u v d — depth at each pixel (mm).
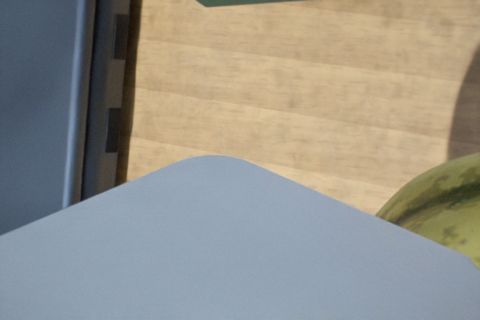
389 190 270
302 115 282
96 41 297
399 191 210
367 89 272
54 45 294
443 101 262
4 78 304
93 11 292
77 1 290
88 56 292
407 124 267
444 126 262
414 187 205
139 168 311
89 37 291
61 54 293
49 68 296
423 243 58
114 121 304
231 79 293
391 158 270
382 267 50
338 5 276
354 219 56
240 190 51
